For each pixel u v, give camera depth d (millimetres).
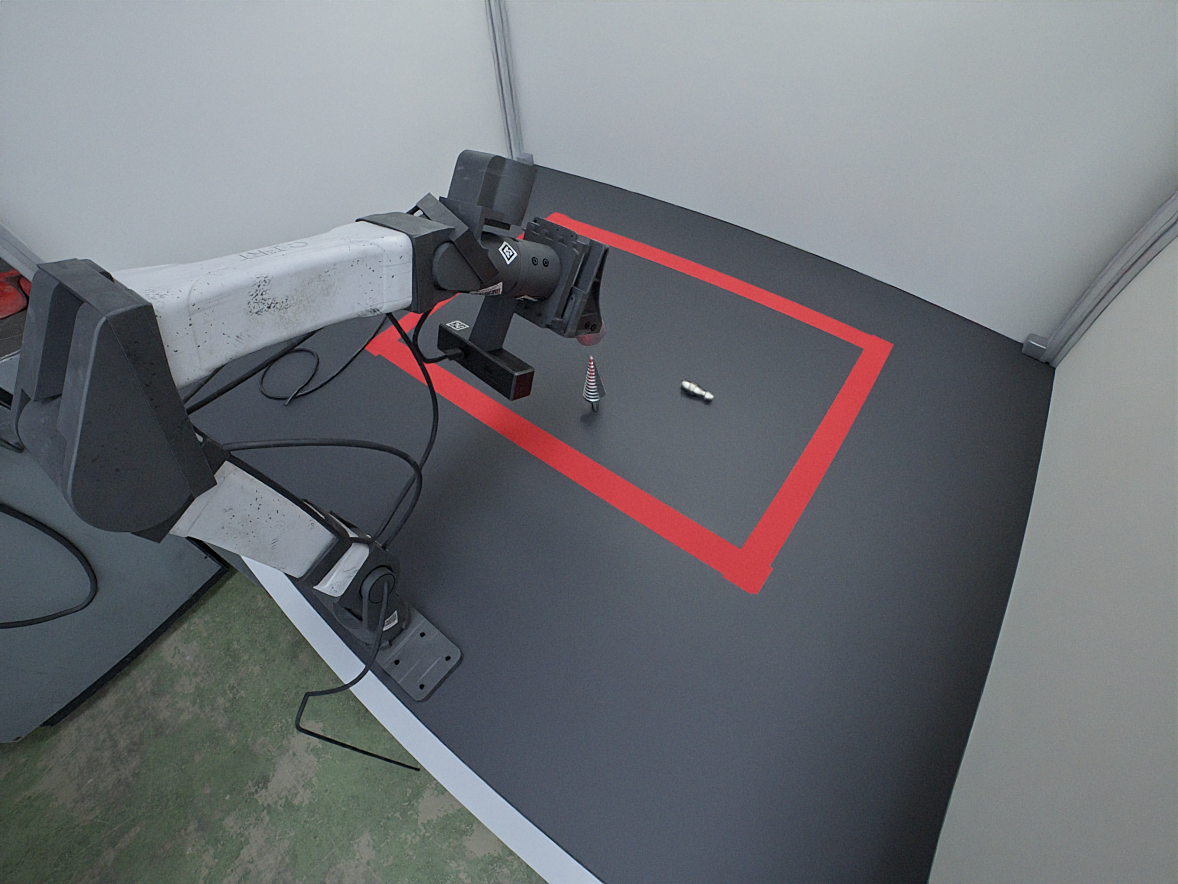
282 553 376
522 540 629
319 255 313
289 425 763
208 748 1082
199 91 679
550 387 779
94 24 581
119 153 640
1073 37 545
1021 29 563
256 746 1086
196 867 944
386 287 360
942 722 463
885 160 764
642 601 574
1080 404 596
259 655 1227
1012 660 454
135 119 638
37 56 562
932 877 386
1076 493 498
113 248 681
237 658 1221
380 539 636
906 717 471
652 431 720
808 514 627
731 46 791
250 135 763
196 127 696
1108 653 338
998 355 780
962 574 560
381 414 765
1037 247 693
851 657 516
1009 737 392
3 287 783
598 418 738
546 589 589
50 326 229
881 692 489
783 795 439
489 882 918
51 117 584
